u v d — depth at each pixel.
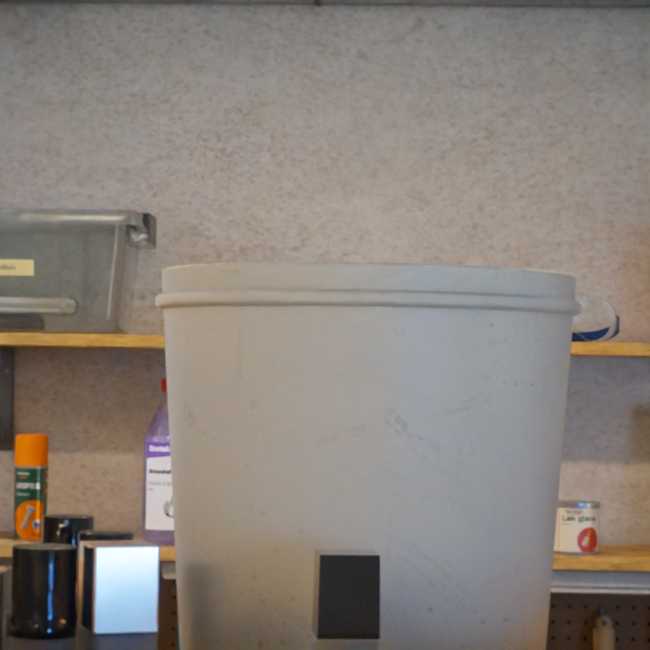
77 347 3.080
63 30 3.143
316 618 1.019
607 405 3.088
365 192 3.114
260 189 3.122
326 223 3.115
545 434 1.138
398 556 1.084
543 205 3.100
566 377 1.171
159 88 3.133
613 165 3.096
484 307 1.090
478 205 3.105
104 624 0.994
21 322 2.940
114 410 3.125
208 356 1.121
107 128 3.136
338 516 1.083
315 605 1.027
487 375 1.097
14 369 3.134
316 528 1.086
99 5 3.141
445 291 1.082
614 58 3.100
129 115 3.134
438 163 3.109
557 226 3.098
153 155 3.131
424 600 1.088
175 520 1.178
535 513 1.135
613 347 2.811
